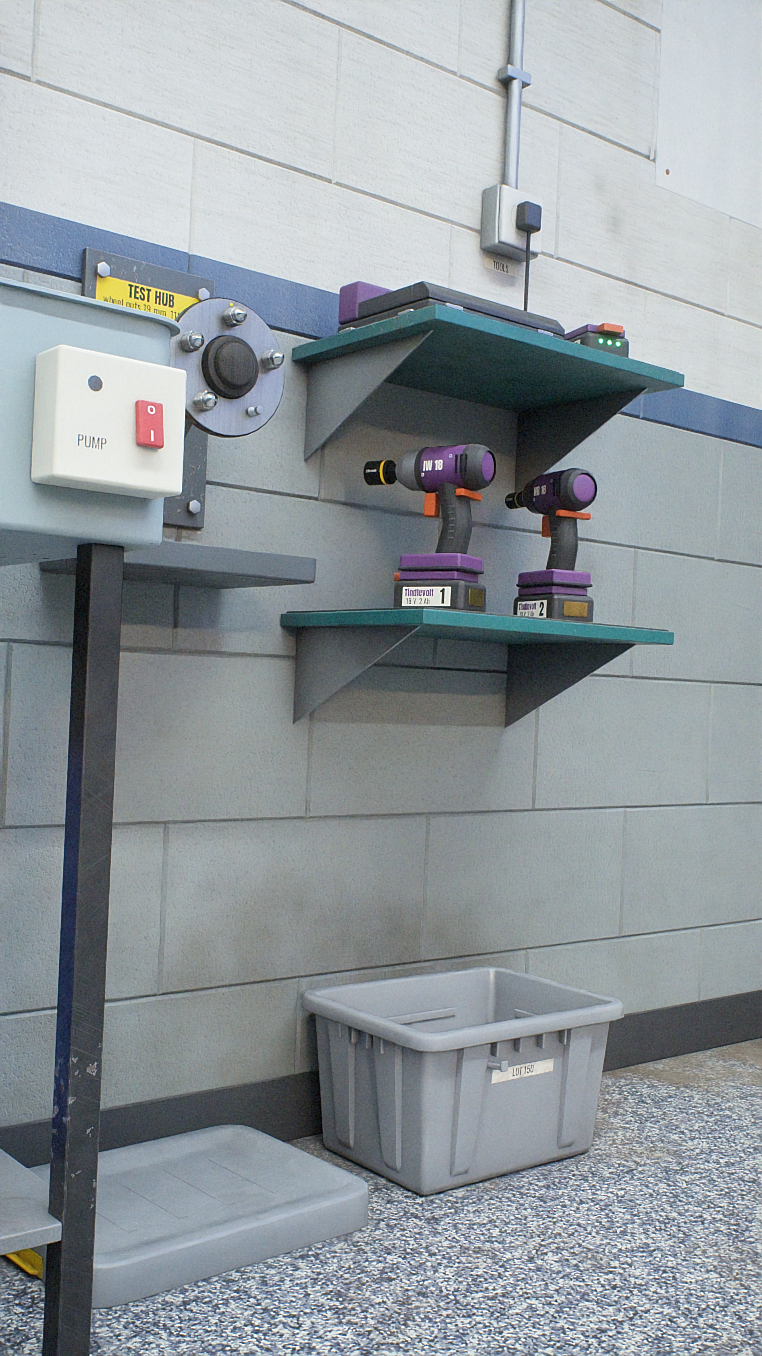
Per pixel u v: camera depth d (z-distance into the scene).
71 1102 1.088
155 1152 1.645
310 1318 1.309
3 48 1.538
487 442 2.029
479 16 2.000
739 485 2.422
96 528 1.058
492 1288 1.392
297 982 1.828
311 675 1.782
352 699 1.877
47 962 1.597
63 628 1.601
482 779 2.038
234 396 1.500
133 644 1.660
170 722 1.695
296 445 1.808
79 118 1.599
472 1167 1.676
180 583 1.664
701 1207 1.641
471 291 2.002
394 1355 1.244
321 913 1.851
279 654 1.798
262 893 1.789
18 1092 1.577
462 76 1.984
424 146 1.938
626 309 2.221
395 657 1.925
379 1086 1.671
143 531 1.084
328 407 1.774
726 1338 1.304
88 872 1.093
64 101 1.587
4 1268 1.391
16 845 1.569
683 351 2.316
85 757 1.089
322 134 1.823
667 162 2.276
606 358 1.751
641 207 2.238
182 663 1.704
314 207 1.818
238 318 1.484
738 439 2.419
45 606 1.586
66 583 1.602
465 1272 1.428
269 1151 1.664
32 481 1.024
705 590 2.367
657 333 2.272
